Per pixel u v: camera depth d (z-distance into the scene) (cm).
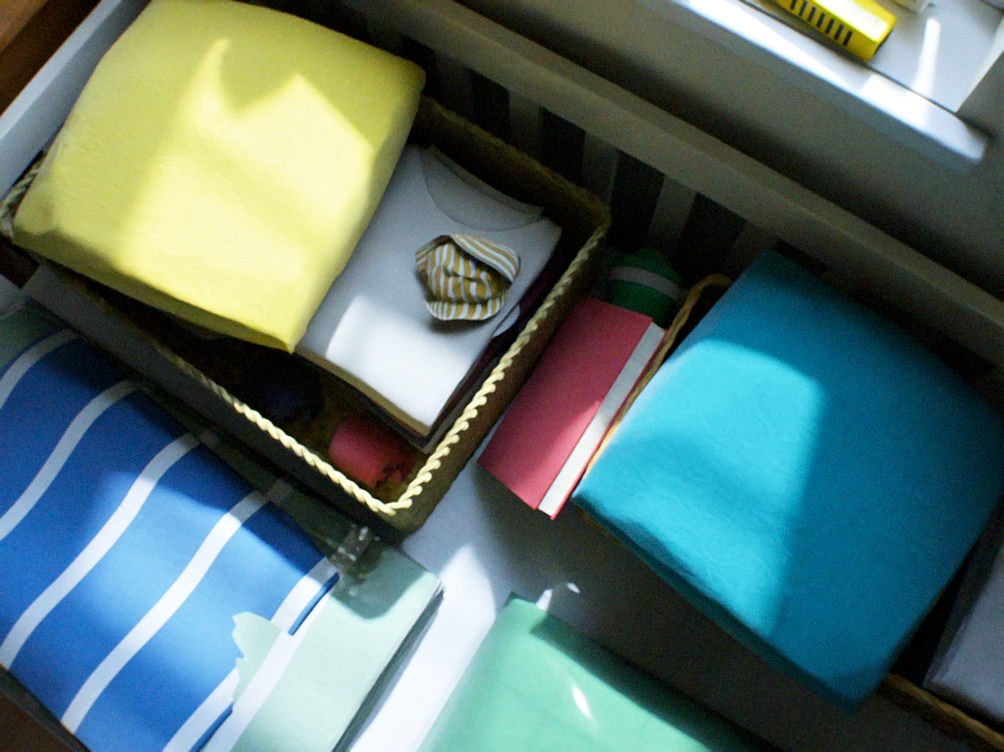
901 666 95.9
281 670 98.0
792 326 86.8
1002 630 85.7
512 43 95.0
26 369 108.0
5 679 100.1
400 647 98.4
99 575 101.9
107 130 93.8
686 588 82.5
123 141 93.4
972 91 69.5
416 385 98.0
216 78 95.0
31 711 103.8
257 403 108.2
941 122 72.3
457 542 106.7
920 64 73.9
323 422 110.9
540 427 100.8
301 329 92.8
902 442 82.9
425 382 98.1
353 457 104.3
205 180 92.3
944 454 82.8
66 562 102.3
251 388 107.5
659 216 108.0
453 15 96.3
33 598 100.1
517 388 109.2
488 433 109.4
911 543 80.9
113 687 96.9
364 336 99.8
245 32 97.4
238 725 95.7
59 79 108.7
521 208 104.1
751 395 84.1
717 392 84.6
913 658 93.8
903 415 83.4
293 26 97.8
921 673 90.5
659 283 105.3
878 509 81.6
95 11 110.1
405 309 100.6
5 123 105.9
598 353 99.2
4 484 105.9
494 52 96.7
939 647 89.2
